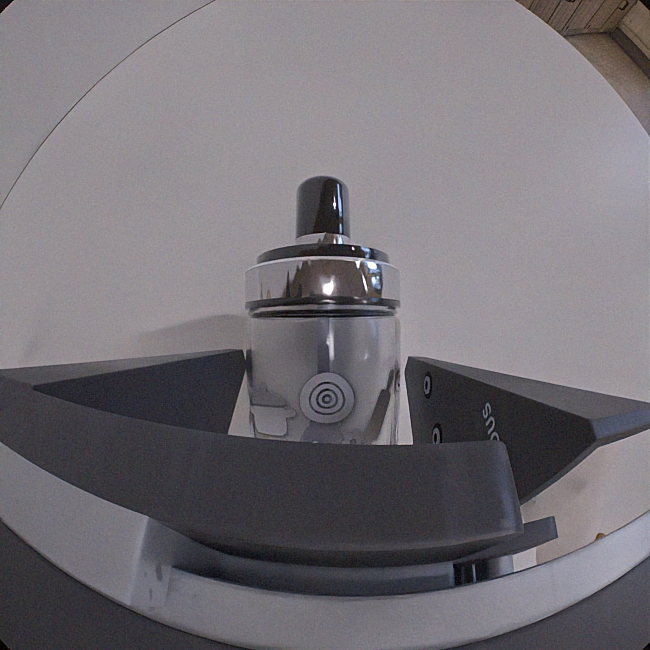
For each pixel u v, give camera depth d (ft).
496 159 0.515
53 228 0.595
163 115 0.568
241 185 0.552
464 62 0.514
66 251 0.589
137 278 0.570
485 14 0.500
